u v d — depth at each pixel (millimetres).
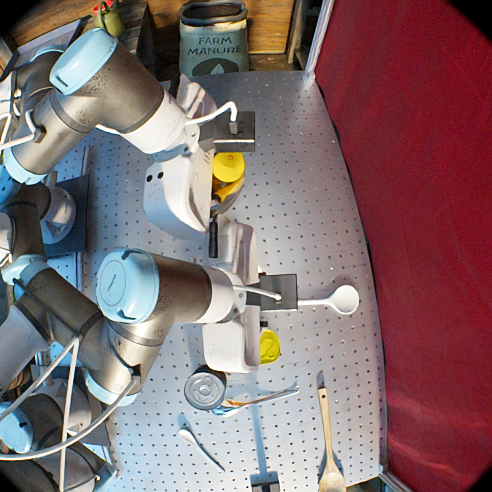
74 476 239
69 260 572
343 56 510
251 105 672
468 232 288
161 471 476
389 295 517
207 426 507
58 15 908
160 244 585
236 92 679
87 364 242
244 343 361
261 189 617
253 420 512
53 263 569
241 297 369
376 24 352
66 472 227
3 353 197
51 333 245
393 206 475
